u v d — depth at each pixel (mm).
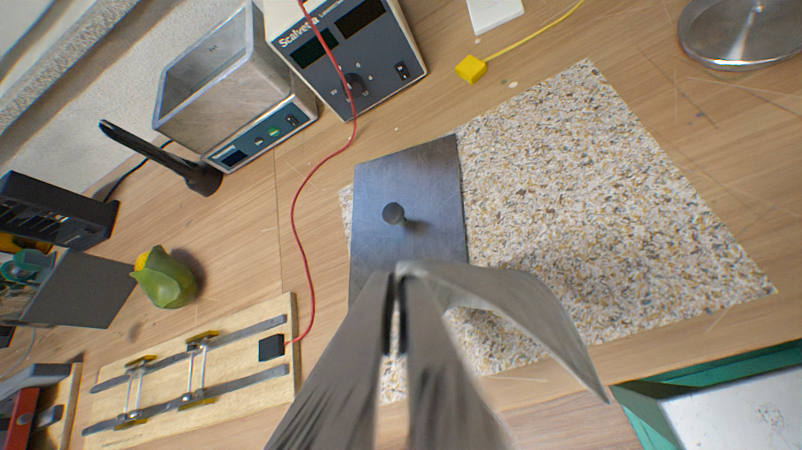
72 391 540
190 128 469
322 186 457
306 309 396
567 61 355
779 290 224
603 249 277
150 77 650
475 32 421
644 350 244
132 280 570
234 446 374
